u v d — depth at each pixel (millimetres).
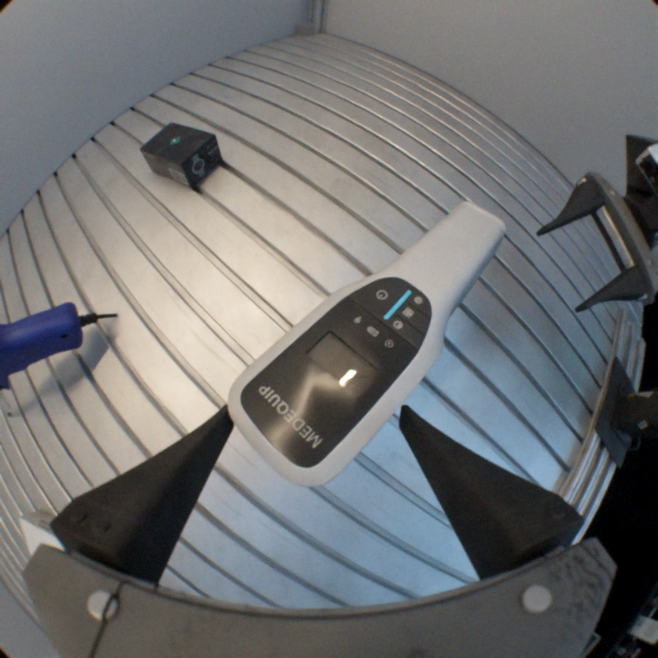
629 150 113
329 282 278
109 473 205
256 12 311
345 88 369
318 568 210
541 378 282
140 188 296
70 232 258
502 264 317
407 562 219
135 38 201
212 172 297
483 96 394
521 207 345
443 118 378
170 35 246
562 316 308
